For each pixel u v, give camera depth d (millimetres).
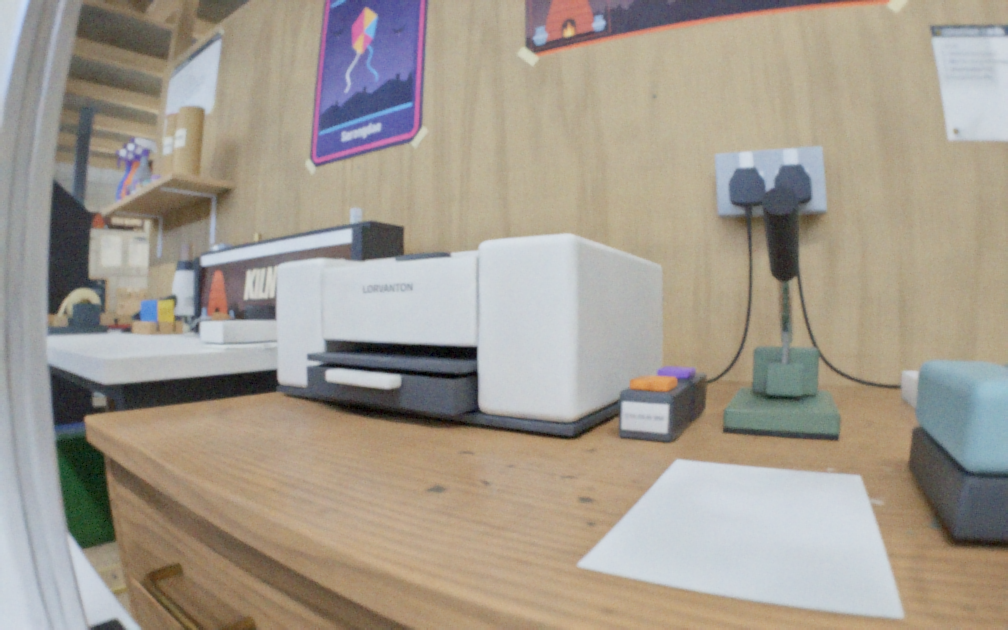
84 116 2776
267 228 1274
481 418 407
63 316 1043
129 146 1516
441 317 425
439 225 962
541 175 843
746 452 319
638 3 733
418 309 439
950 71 495
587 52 787
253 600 262
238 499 236
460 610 159
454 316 418
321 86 1152
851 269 595
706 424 410
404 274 446
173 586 332
